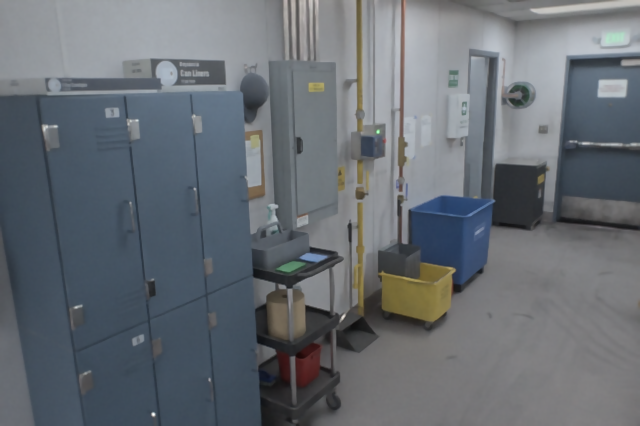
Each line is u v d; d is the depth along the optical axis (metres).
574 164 6.866
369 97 3.958
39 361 1.958
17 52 1.890
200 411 2.308
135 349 1.984
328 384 2.894
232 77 2.774
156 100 1.929
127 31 2.240
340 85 3.619
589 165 6.767
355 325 4.015
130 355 1.968
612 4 5.462
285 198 3.124
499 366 3.449
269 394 2.839
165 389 2.128
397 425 2.873
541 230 6.611
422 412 2.983
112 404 1.928
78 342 1.786
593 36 6.307
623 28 6.118
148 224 1.965
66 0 2.012
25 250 1.837
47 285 1.797
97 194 1.780
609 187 6.687
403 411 2.996
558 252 5.738
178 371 2.175
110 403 1.921
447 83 5.152
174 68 2.083
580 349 3.645
